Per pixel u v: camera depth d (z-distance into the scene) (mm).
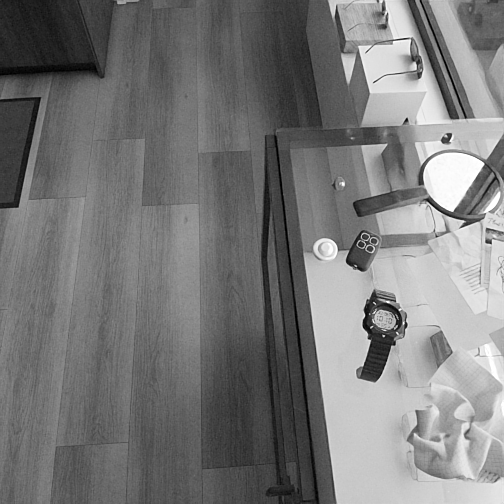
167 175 1948
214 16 2428
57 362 1576
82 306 1671
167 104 2134
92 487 1400
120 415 1500
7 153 1983
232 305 1680
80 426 1482
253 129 2073
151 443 1462
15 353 1588
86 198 1888
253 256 1775
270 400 1527
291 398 615
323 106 1968
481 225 726
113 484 1406
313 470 581
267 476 1423
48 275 1726
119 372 1564
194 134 2054
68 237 1802
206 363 1581
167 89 2178
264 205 960
